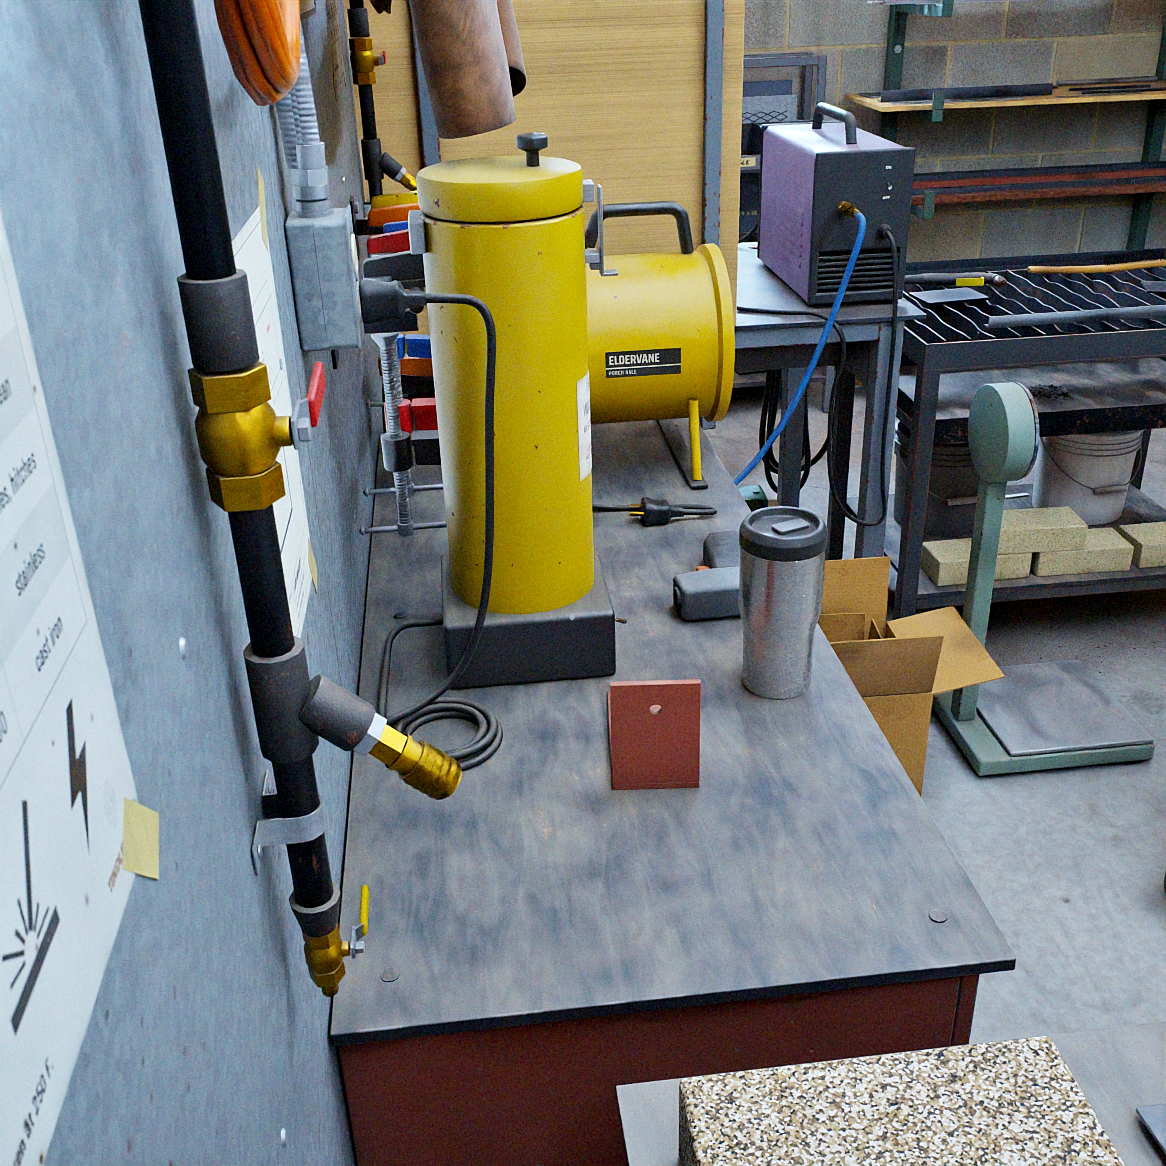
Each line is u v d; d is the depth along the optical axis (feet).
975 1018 6.567
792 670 3.909
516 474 3.783
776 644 3.861
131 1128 1.310
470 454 3.790
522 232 3.461
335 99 5.201
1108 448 10.089
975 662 7.999
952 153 15.421
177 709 1.653
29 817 1.085
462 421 3.754
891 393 8.198
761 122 14.361
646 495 5.462
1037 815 8.062
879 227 7.887
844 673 4.089
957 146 15.389
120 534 1.448
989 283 9.842
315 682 2.083
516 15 6.880
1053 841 7.827
